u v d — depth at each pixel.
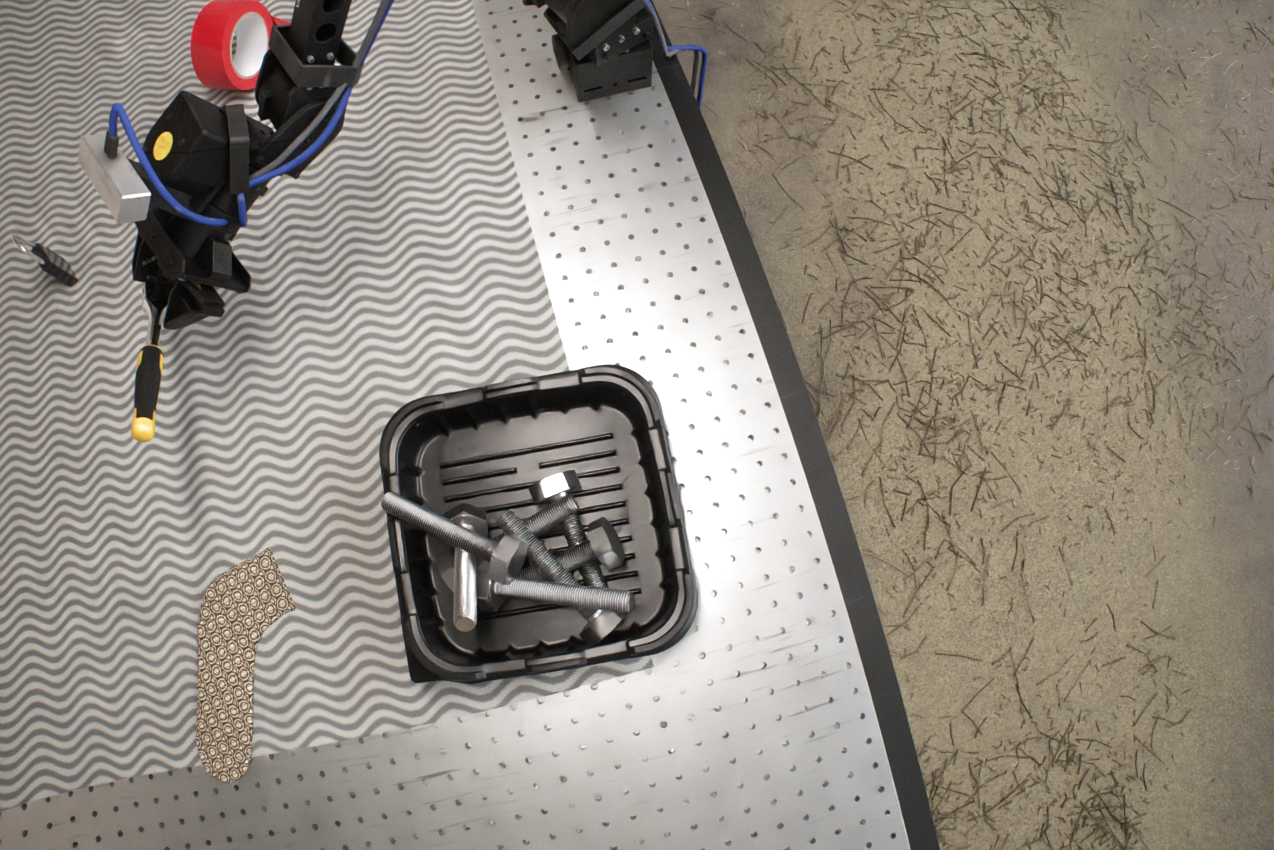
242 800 0.626
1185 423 1.633
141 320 0.742
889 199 1.771
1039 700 1.488
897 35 1.902
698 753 0.642
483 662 0.618
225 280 0.591
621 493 0.695
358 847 0.618
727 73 1.861
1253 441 1.624
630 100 0.796
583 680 0.657
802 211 1.763
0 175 0.795
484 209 0.764
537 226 0.760
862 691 0.652
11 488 0.697
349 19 0.834
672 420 0.712
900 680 1.509
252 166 0.559
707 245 0.754
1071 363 1.672
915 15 1.924
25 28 0.851
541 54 0.813
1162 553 1.559
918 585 1.556
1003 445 1.626
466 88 0.802
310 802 0.628
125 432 0.712
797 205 1.767
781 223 1.755
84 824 0.616
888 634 1.532
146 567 0.678
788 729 0.645
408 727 0.646
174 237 0.564
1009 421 1.639
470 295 0.742
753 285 0.746
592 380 0.670
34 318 0.746
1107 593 1.541
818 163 1.796
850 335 1.687
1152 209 1.780
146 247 0.590
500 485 0.697
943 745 1.473
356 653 0.662
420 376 0.723
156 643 0.660
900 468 1.616
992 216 1.764
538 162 0.778
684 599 0.625
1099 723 1.470
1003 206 1.771
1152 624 1.520
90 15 0.855
